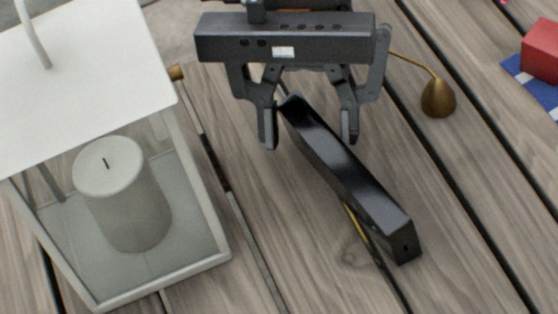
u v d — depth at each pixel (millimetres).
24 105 543
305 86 813
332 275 691
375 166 747
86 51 547
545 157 722
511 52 797
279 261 707
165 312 706
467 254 682
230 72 702
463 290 664
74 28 554
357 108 700
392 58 816
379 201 656
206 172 773
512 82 776
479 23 825
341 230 715
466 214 704
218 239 687
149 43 552
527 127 744
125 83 550
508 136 742
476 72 790
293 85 816
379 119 776
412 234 655
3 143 541
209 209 655
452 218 703
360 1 869
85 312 707
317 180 748
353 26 594
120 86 550
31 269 742
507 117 754
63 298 719
